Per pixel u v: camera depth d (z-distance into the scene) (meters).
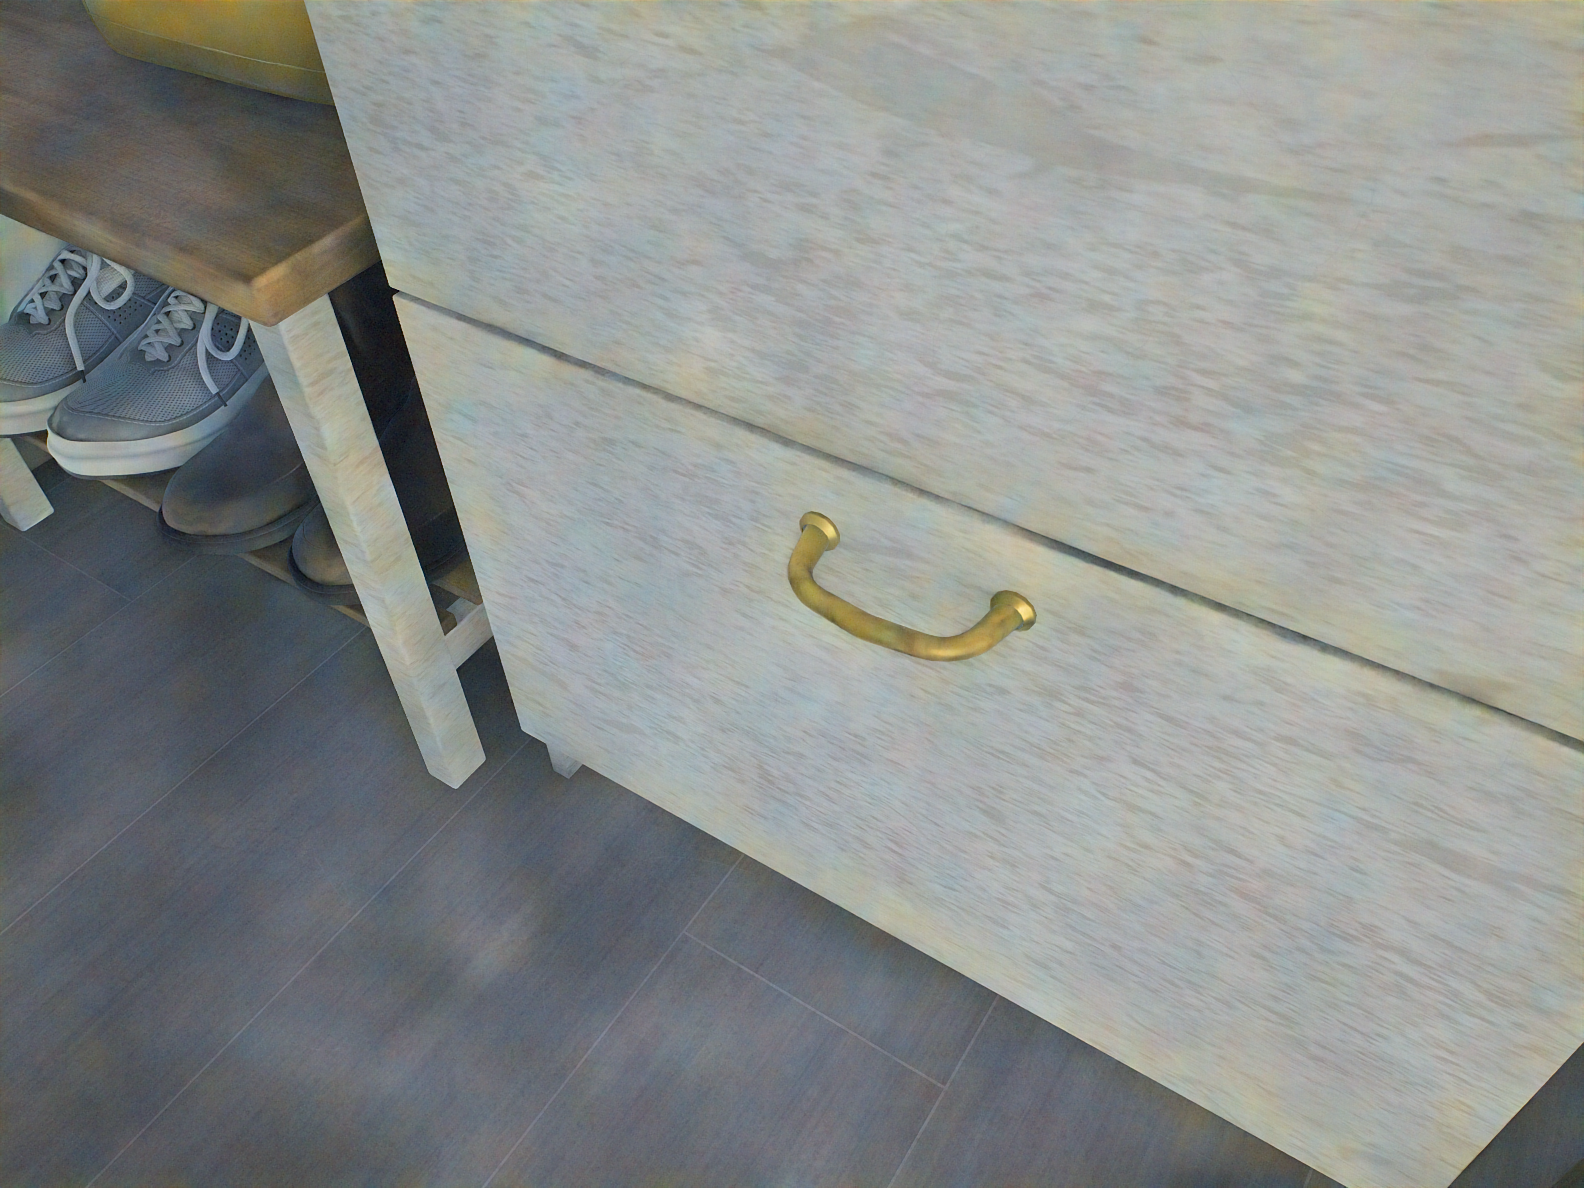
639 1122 0.768
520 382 0.625
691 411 0.564
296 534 0.874
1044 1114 0.762
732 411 0.548
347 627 1.074
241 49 0.724
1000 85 0.382
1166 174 0.370
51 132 0.743
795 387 0.516
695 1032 0.807
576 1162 0.752
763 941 0.850
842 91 0.415
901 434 0.498
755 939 0.852
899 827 0.687
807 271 0.473
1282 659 0.460
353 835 0.924
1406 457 0.383
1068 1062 0.784
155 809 0.947
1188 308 0.393
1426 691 0.435
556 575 0.727
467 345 0.631
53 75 0.802
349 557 0.789
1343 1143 0.635
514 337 0.611
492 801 0.941
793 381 0.514
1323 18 0.321
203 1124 0.777
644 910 0.871
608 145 0.490
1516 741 0.425
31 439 1.042
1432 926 0.503
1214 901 0.572
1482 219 0.329
